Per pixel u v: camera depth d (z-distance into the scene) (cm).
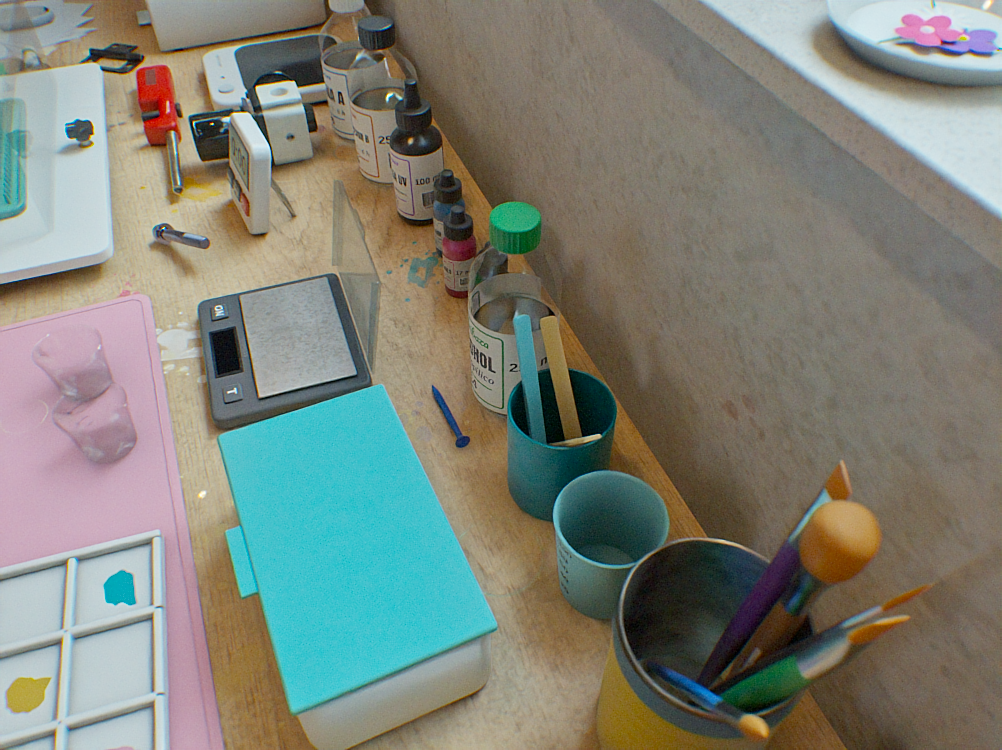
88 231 63.9
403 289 62.5
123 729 39.2
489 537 47.1
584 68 52.8
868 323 34.1
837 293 35.4
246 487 41.8
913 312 31.5
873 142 29.1
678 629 39.8
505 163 72.9
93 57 89.7
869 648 40.2
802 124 34.6
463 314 60.5
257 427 44.6
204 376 56.2
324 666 35.2
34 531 47.4
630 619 36.9
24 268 60.8
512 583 45.1
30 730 38.6
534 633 43.0
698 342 48.3
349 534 39.8
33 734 38.6
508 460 47.3
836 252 34.7
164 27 88.7
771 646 32.1
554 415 49.6
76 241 63.0
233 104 79.3
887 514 36.2
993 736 33.6
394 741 39.3
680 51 41.8
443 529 40.0
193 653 42.2
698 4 36.8
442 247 59.2
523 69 62.8
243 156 63.9
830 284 35.7
